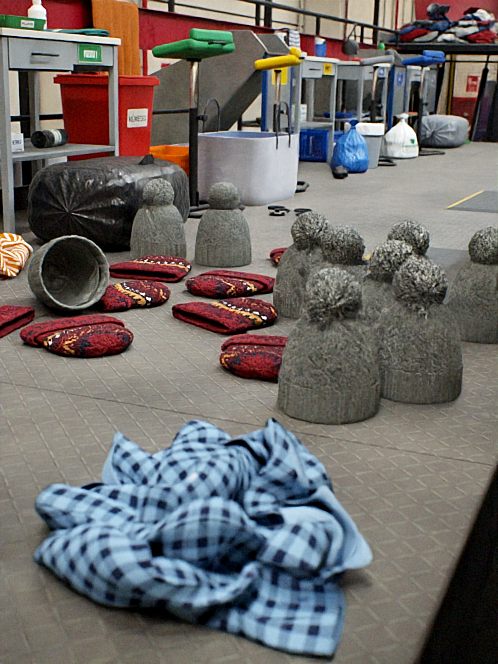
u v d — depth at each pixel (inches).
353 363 65.67
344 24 480.01
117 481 49.82
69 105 166.25
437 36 398.90
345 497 54.53
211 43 158.00
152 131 232.08
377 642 40.50
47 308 96.69
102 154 166.74
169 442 62.07
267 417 67.10
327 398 65.41
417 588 44.91
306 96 338.26
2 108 129.42
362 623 41.89
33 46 133.29
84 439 62.23
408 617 42.45
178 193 138.12
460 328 88.18
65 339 80.15
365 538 49.69
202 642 40.19
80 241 94.04
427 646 34.22
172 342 85.45
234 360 75.91
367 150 246.04
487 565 52.98
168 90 227.87
